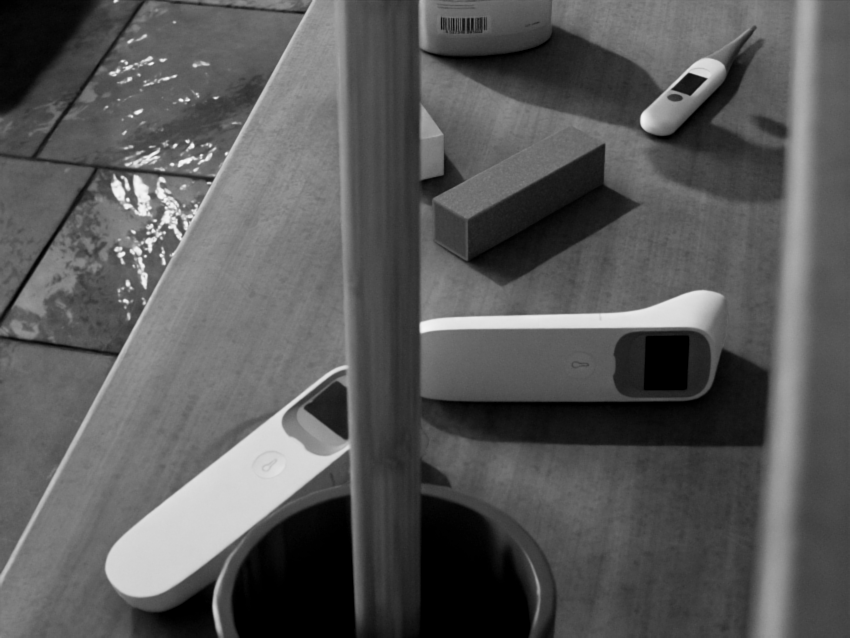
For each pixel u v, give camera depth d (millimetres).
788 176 222
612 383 757
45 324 2033
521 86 1001
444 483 720
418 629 506
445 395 764
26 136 2397
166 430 751
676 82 978
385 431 457
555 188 884
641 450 734
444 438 745
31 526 699
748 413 752
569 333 750
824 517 151
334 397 704
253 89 2496
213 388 776
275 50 2593
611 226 879
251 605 526
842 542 148
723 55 1005
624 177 918
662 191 905
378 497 470
